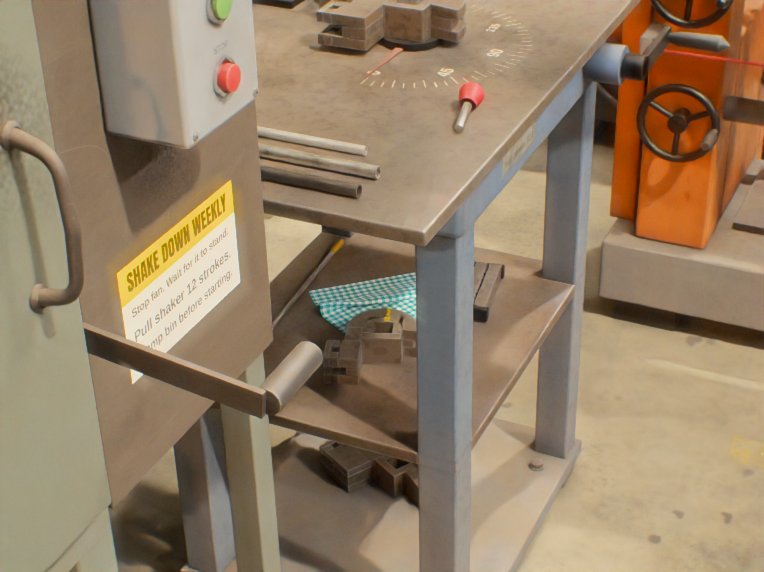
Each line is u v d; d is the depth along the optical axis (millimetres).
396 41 1933
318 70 1882
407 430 1995
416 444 1967
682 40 2136
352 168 1599
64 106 1114
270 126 1730
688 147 2790
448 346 1831
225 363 1456
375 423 2012
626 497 2530
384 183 1589
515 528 2361
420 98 1793
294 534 2362
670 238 2908
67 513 1089
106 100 1152
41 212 980
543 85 1819
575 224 2268
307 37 1988
